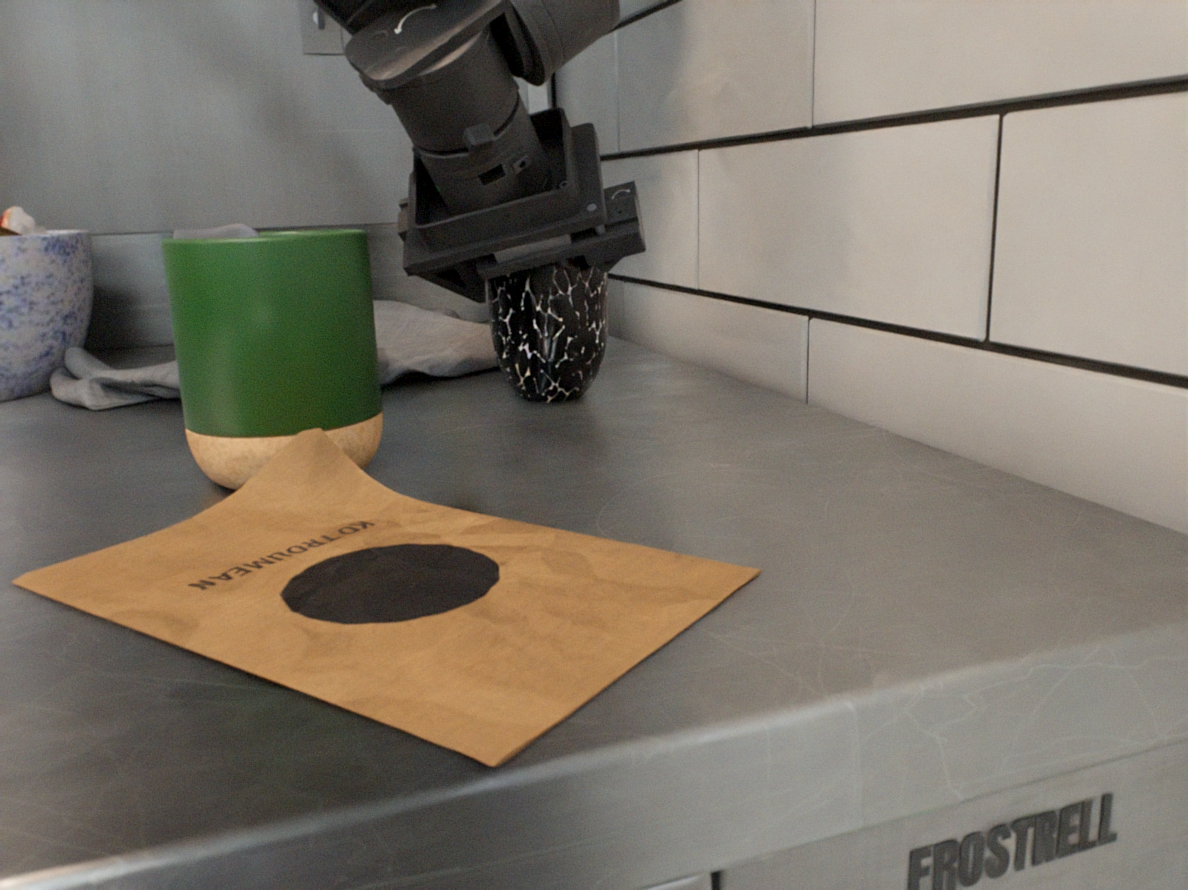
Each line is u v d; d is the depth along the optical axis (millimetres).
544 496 412
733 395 603
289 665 264
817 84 553
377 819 206
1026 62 409
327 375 415
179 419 582
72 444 528
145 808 206
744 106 632
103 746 230
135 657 276
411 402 611
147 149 867
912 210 488
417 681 254
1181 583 304
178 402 633
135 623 294
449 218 494
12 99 826
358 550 351
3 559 357
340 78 908
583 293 569
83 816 204
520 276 562
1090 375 397
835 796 247
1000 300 438
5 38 815
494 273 522
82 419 590
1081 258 394
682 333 760
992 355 448
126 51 846
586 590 310
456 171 473
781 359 623
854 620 285
